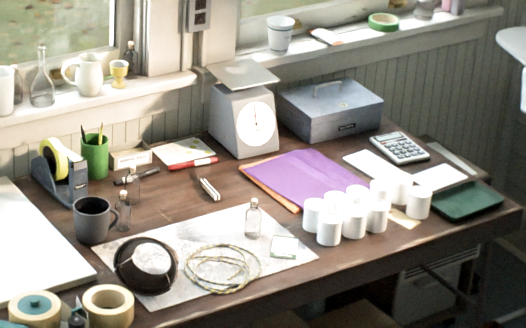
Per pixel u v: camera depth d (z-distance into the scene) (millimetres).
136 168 3277
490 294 4099
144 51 3332
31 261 2837
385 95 3883
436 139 4096
